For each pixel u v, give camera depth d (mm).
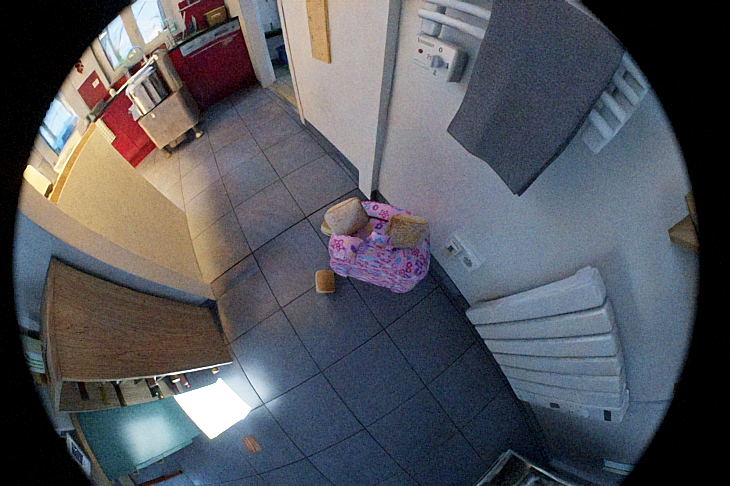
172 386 651
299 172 1128
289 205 1059
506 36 111
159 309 525
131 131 925
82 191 215
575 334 273
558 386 363
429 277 947
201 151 1240
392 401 780
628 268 157
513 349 527
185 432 585
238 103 1445
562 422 463
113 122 661
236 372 801
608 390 165
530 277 456
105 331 242
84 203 229
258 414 743
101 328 231
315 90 840
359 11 300
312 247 987
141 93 577
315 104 948
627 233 144
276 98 1424
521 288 508
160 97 756
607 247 202
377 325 883
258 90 1510
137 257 452
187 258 874
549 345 365
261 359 826
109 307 290
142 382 504
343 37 433
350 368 826
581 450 289
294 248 985
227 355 799
